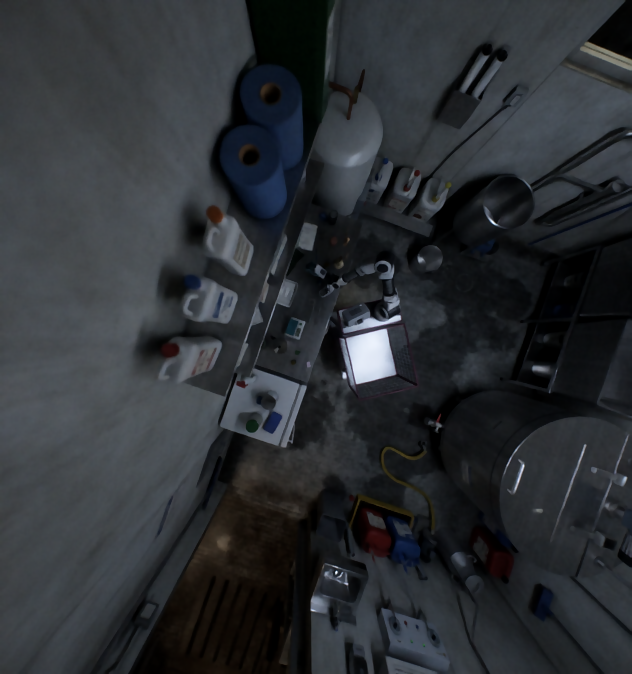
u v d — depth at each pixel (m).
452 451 2.089
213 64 0.540
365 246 2.531
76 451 0.534
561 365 2.046
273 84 0.627
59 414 0.462
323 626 1.586
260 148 0.629
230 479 2.534
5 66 0.257
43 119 0.300
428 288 2.557
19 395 0.381
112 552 0.851
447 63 1.337
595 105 1.294
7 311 0.330
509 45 1.187
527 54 1.196
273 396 1.556
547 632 1.949
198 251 0.735
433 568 2.378
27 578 0.521
